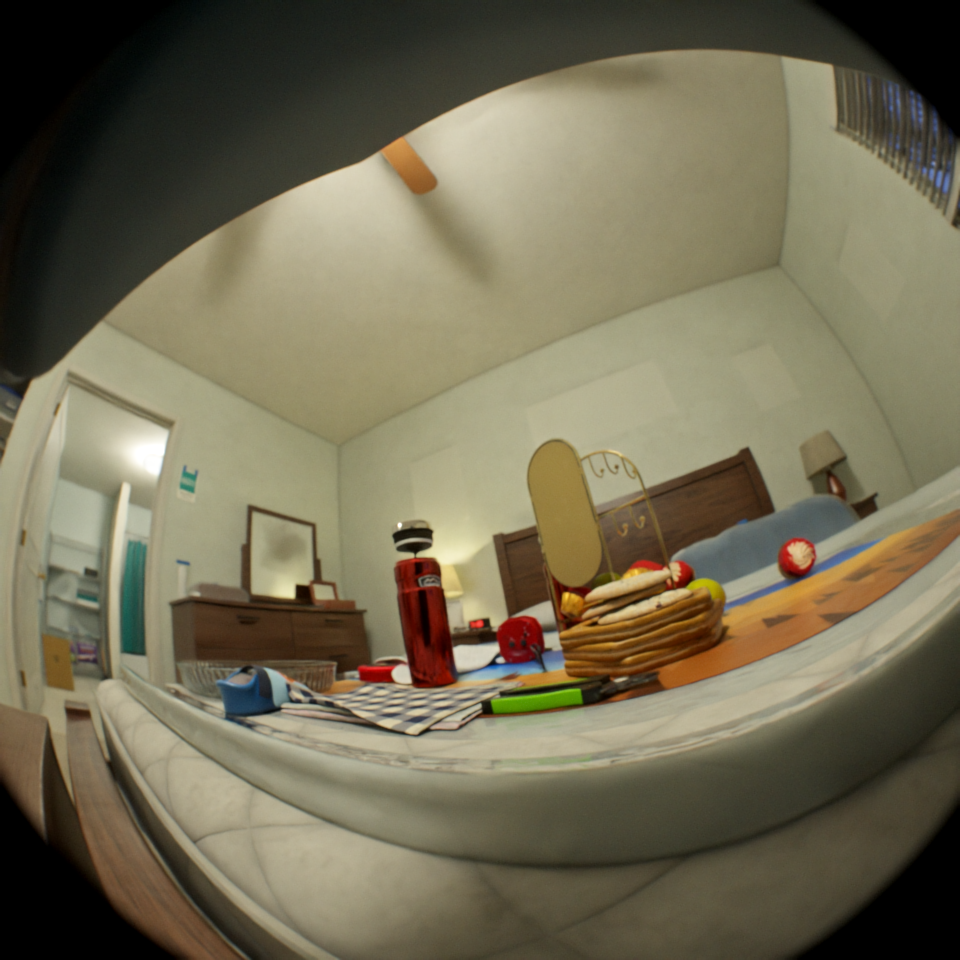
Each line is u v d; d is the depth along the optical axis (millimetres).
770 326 1896
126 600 2525
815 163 870
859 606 149
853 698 67
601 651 298
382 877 54
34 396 764
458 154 1248
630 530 1943
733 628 305
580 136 1193
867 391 1440
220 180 56
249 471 2329
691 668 224
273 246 1445
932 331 660
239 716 254
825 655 123
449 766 151
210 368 2047
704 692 168
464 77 109
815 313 1730
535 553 2152
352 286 1853
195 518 1796
